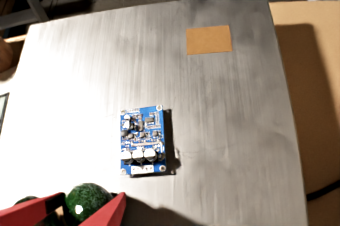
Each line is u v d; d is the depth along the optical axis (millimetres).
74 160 259
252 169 230
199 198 228
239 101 255
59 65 307
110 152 256
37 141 273
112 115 271
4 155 274
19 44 418
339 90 304
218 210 221
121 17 320
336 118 292
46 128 278
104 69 294
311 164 278
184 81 273
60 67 306
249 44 278
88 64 300
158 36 299
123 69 290
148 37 301
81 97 285
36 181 256
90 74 294
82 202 192
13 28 1580
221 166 235
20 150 273
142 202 234
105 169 250
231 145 241
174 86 272
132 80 283
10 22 1203
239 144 240
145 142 246
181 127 255
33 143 273
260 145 237
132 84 281
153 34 302
